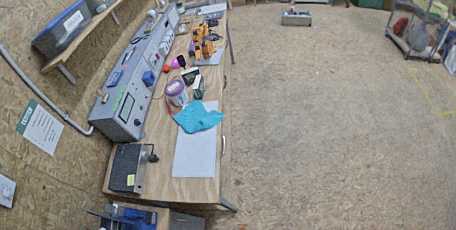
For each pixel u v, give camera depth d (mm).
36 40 363
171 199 704
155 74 1125
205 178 741
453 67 1659
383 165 1367
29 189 350
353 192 1311
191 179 746
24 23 324
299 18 2731
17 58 327
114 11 911
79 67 683
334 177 1429
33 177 384
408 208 1051
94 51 783
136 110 897
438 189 1004
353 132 1633
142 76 969
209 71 1121
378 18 2921
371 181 1319
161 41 1213
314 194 1385
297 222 1279
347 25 2777
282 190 1459
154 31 1112
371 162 1418
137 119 874
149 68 1050
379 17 2950
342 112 1787
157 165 805
